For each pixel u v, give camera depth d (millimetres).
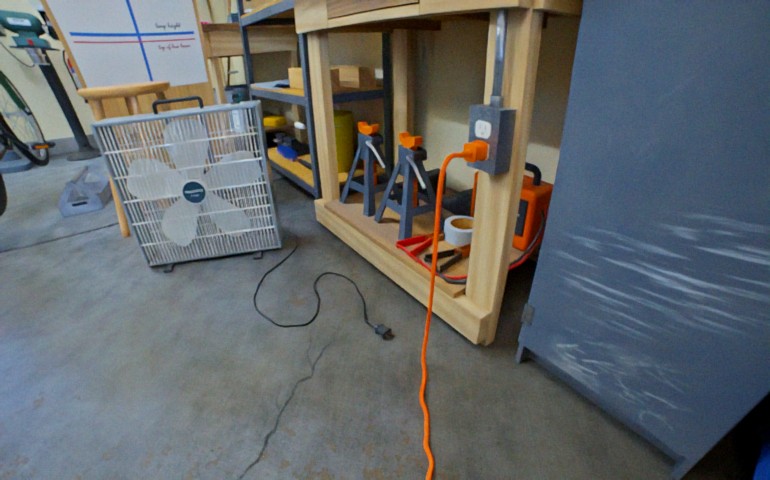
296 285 1123
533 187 944
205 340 903
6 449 628
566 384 768
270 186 1183
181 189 1098
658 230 465
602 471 586
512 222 715
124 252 1313
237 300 1055
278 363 842
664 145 425
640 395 560
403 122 1434
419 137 996
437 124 1393
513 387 771
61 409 699
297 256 1275
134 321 958
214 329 941
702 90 373
